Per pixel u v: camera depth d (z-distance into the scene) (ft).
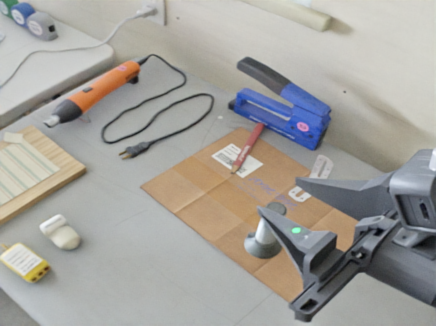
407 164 0.795
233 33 2.904
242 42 2.913
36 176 2.449
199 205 2.423
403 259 0.891
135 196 2.461
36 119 2.839
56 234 2.140
